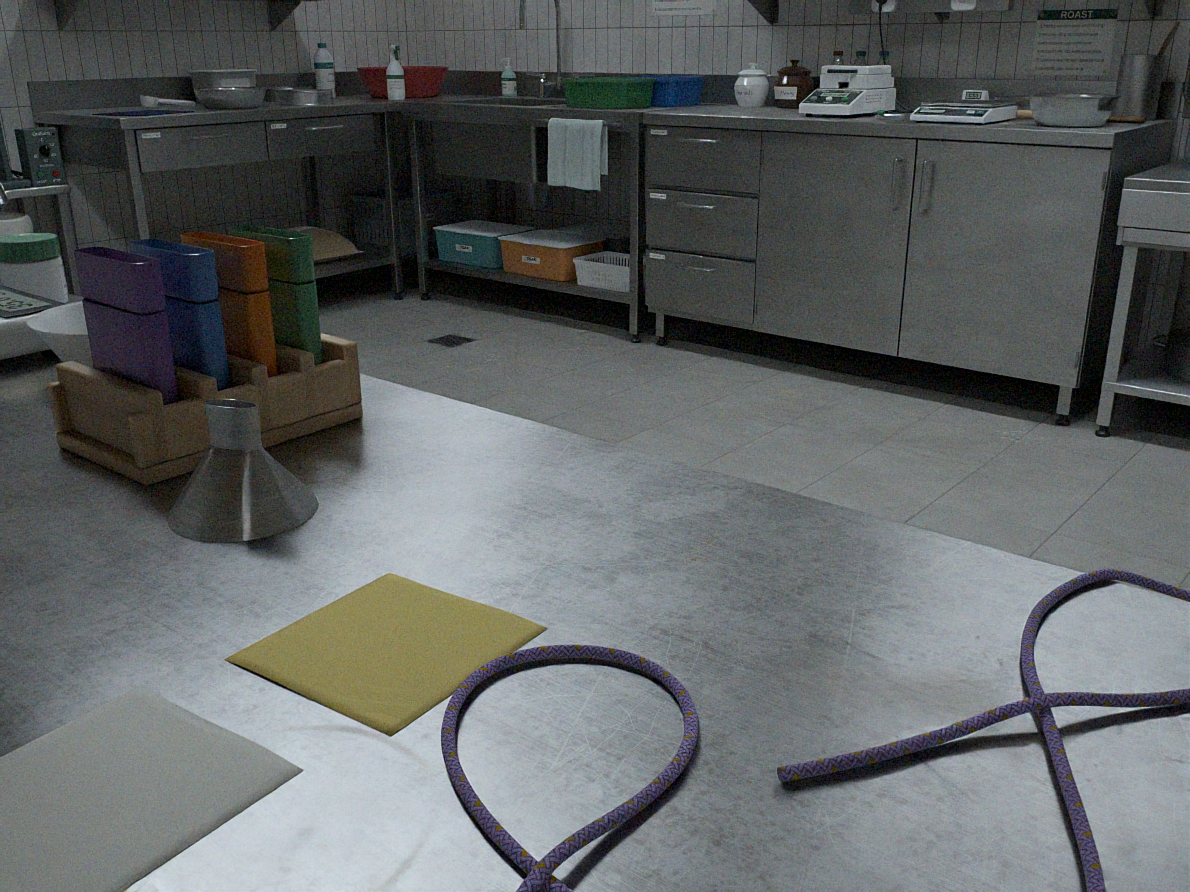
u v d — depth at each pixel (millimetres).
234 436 542
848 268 3596
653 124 3918
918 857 323
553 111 4190
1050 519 2689
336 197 5393
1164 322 3567
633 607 466
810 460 3075
